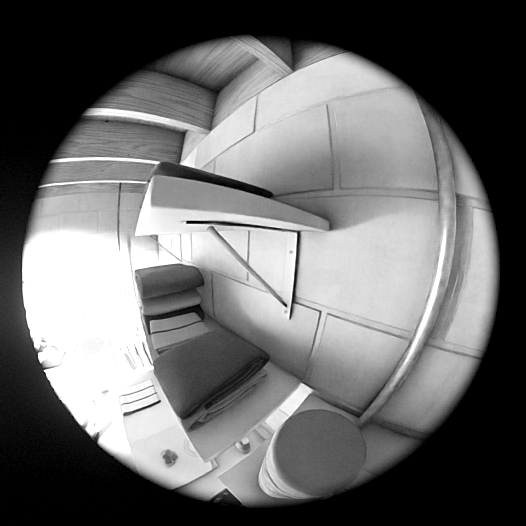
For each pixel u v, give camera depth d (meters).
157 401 0.551
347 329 0.227
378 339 0.189
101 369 0.956
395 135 0.120
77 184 0.634
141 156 0.554
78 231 0.754
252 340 0.418
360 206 0.189
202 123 0.418
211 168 0.465
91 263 0.897
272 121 0.262
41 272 0.502
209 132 0.460
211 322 0.555
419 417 0.112
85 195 0.725
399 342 0.164
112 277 1.069
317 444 0.054
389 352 0.174
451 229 0.088
